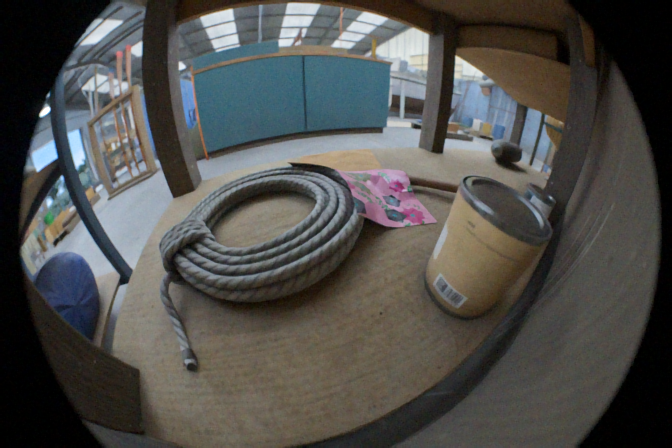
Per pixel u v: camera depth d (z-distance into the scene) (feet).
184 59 16.163
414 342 0.502
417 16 1.072
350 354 0.485
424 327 0.540
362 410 0.344
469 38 1.089
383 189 1.228
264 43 3.117
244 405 0.323
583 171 0.881
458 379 0.595
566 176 0.695
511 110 12.674
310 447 0.469
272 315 0.582
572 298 0.217
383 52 28.096
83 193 0.371
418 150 2.310
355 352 0.490
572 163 0.597
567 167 0.661
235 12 10.559
